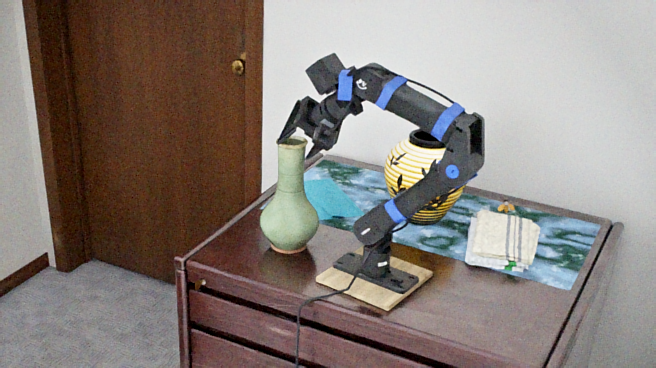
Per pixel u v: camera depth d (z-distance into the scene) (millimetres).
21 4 2912
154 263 3349
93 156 3249
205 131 2920
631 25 1966
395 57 2311
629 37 1980
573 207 2247
